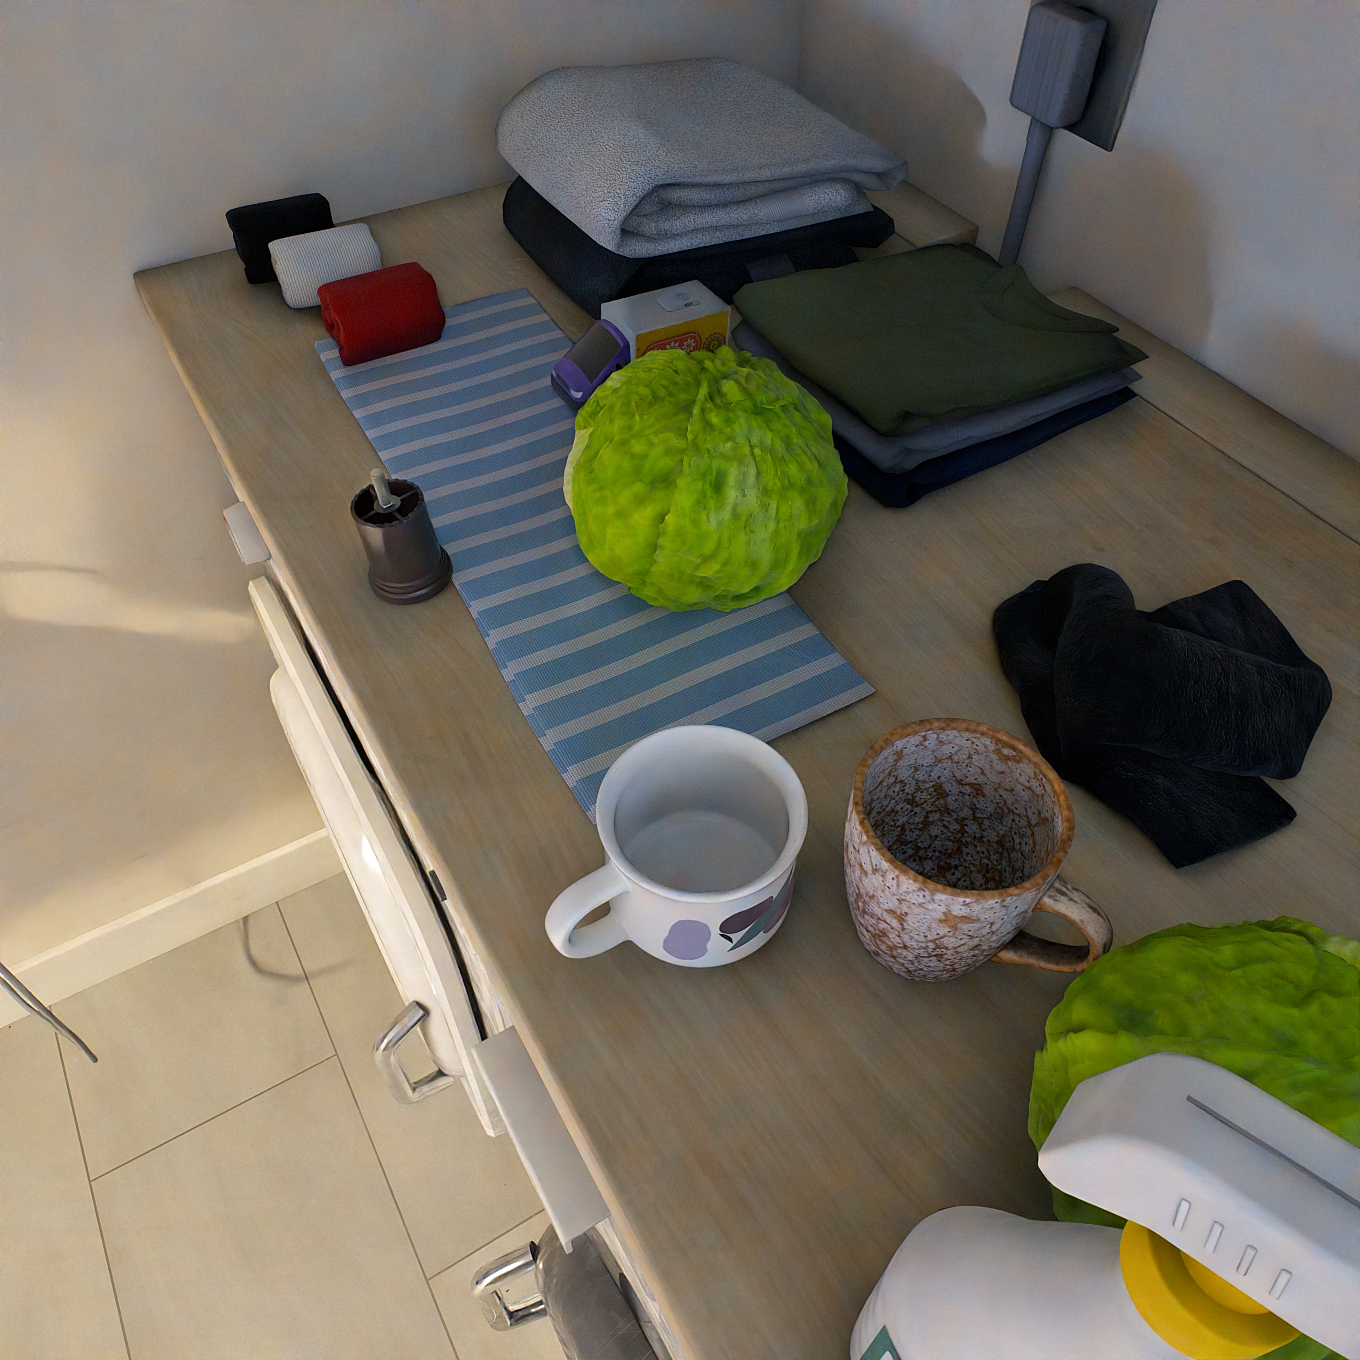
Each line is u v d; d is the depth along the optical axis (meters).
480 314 0.866
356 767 0.880
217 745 1.311
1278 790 0.571
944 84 0.956
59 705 1.157
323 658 0.845
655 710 0.599
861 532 0.703
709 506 0.556
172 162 0.876
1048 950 0.462
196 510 1.091
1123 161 0.831
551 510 0.710
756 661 0.624
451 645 0.633
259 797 1.408
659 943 0.478
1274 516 0.719
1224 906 0.525
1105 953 0.434
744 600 0.614
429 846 0.546
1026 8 0.854
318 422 0.775
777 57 1.097
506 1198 1.290
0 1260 1.240
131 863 1.366
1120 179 0.839
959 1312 0.294
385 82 0.920
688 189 0.800
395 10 0.888
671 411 0.569
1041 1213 0.433
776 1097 0.462
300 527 0.700
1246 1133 0.192
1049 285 0.941
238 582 1.173
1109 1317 0.246
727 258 0.868
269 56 0.862
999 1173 0.443
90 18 0.787
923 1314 0.307
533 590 0.659
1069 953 0.453
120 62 0.814
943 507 0.721
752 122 0.876
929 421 0.692
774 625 0.644
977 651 0.635
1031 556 0.690
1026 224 0.913
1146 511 0.720
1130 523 0.712
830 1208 0.433
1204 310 0.820
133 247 0.902
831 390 0.705
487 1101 1.022
